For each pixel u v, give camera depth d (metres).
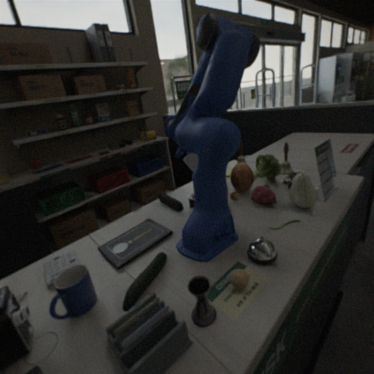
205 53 0.800
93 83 2.319
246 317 0.479
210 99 0.621
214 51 0.620
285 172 1.157
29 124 2.213
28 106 2.183
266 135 2.216
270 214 0.834
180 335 0.423
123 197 2.832
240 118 2.364
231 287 0.555
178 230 0.825
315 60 7.310
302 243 0.665
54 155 2.412
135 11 2.769
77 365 0.439
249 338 0.439
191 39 3.526
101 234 0.878
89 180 2.601
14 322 0.438
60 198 2.192
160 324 0.438
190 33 3.501
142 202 2.932
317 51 7.195
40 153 2.319
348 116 1.681
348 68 7.449
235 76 0.603
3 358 0.439
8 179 1.891
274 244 0.679
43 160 2.348
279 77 5.626
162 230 0.815
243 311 0.493
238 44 0.593
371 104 1.560
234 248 0.688
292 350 0.727
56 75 2.082
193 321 0.485
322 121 1.818
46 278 0.660
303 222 0.759
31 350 0.481
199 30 0.672
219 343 0.438
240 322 0.471
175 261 0.673
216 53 0.608
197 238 0.665
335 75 7.584
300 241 0.674
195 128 0.613
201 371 0.399
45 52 1.989
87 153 2.652
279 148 1.611
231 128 0.554
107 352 0.454
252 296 0.523
